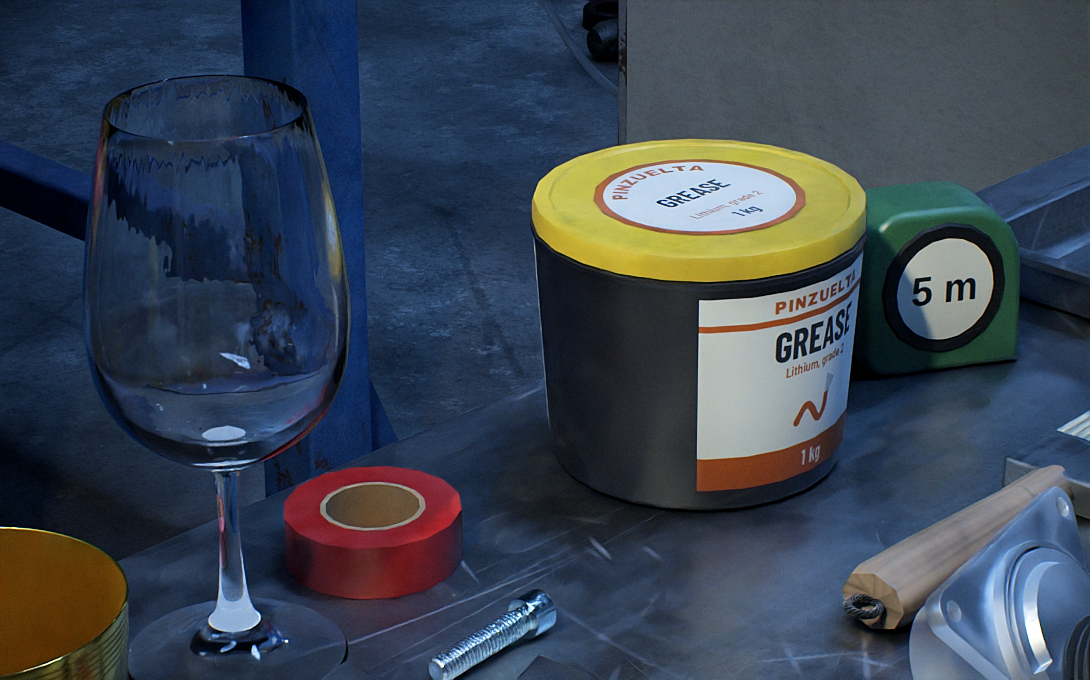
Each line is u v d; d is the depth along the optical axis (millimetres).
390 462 1056
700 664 915
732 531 1002
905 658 918
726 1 2451
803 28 2396
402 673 912
